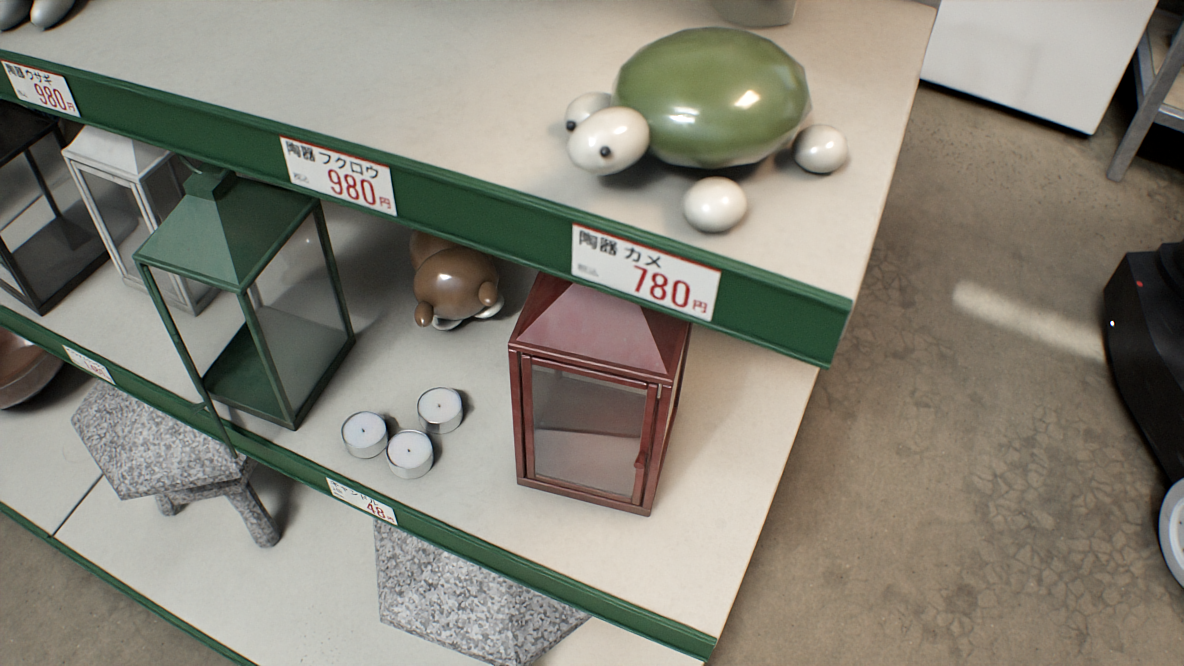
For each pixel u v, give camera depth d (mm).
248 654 1040
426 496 693
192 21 487
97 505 1171
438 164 391
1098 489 1332
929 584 1232
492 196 375
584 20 477
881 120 420
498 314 818
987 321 1574
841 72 448
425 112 418
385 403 751
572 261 386
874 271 1654
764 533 1293
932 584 1232
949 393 1463
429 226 413
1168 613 1184
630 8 487
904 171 1861
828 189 383
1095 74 1810
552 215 368
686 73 350
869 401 1452
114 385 802
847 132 412
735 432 734
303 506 1181
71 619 1178
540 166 390
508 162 392
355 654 1046
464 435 731
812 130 380
